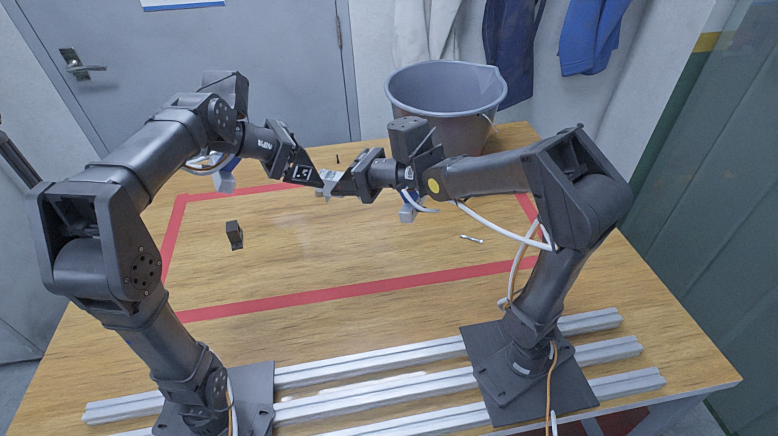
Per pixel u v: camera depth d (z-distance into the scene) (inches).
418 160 26.22
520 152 19.00
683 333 31.40
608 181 17.90
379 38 54.04
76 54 50.14
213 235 40.77
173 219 42.68
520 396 26.86
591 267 36.39
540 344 26.43
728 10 46.64
